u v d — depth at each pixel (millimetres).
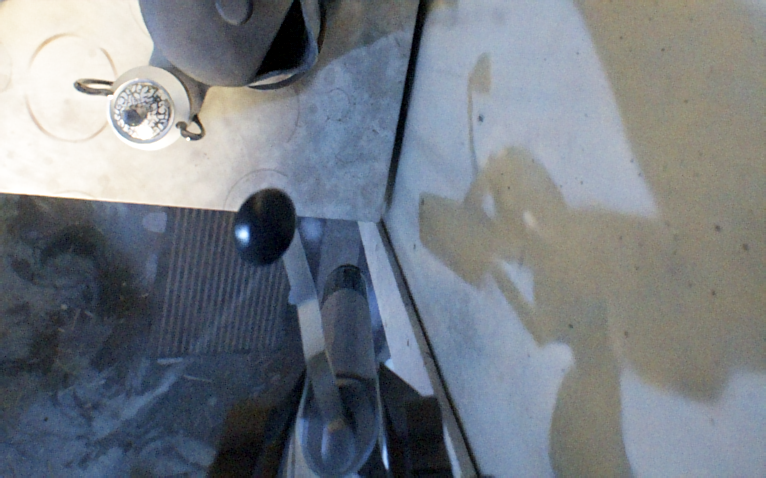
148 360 1230
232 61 221
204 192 423
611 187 176
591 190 187
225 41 217
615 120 180
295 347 1432
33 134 356
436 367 321
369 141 495
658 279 148
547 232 213
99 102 373
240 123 428
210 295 1276
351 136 484
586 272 182
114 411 1211
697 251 136
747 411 115
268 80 275
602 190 181
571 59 216
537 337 208
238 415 130
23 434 1120
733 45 135
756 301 117
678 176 146
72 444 1176
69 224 1094
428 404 142
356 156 490
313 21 317
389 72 493
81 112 368
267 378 1404
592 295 177
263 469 148
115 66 374
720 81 137
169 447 1295
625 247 164
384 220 560
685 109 148
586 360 175
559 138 216
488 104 304
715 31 141
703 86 143
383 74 490
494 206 272
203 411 1325
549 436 189
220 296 1288
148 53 384
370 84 485
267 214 154
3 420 1096
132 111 305
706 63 143
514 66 275
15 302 1069
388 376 182
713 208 133
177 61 212
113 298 1166
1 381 1081
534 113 243
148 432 1261
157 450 1281
